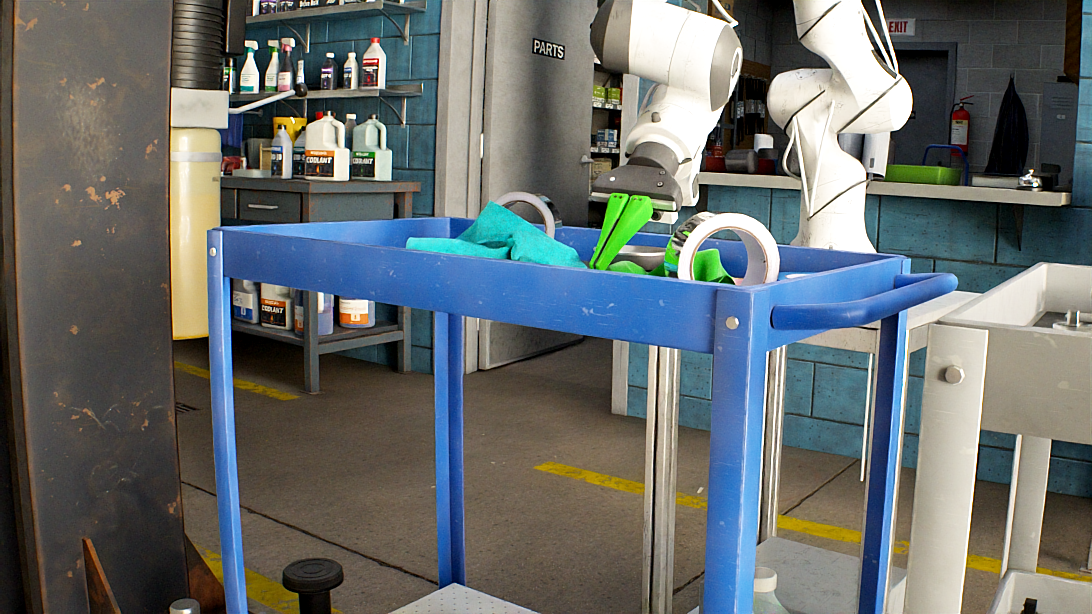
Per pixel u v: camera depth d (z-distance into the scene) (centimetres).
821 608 157.4
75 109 145.9
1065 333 51.3
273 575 205.5
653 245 137.4
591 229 142.3
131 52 154.0
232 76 448.5
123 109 154.0
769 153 384.7
